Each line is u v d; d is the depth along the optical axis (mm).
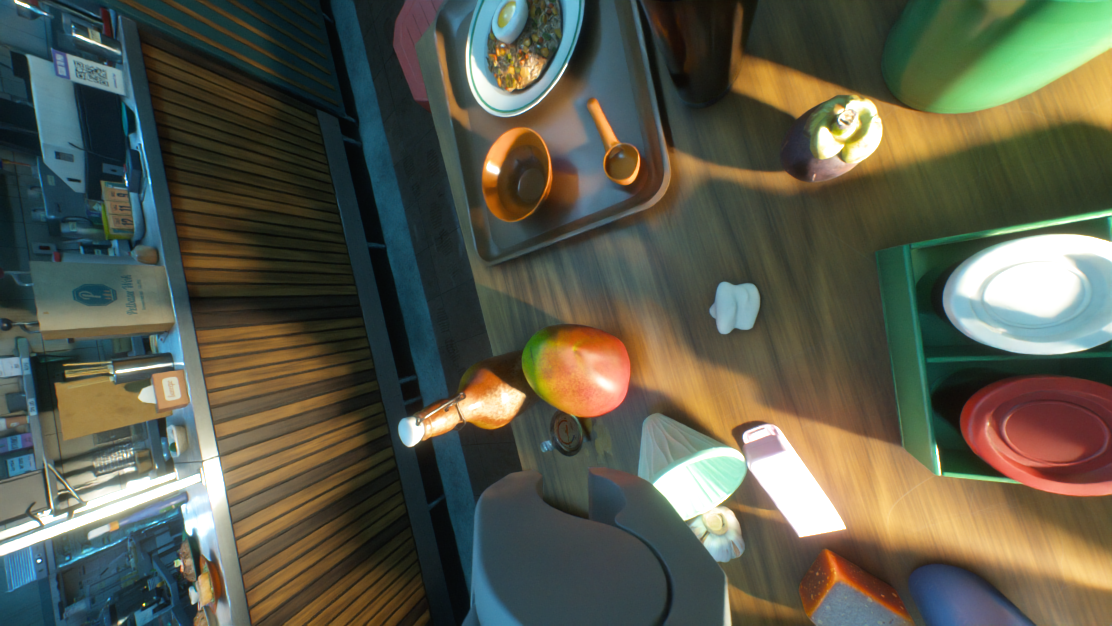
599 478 136
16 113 1083
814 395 268
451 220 1563
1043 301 166
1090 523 199
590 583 66
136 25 1146
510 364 363
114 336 1065
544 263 405
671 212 317
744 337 292
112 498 1191
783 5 257
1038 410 170
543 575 68
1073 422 165
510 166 392
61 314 872
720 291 283
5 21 2097
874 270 242
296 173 1505
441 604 1559
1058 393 166
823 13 244
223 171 1265
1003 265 172
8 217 2049
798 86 256
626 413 362
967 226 215
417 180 1679
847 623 242
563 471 418
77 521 824
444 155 488
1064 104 191
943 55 180
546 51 351
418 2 727
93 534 1040
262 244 1313
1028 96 197
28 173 2155
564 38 343
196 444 1034
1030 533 212
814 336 265
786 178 265
